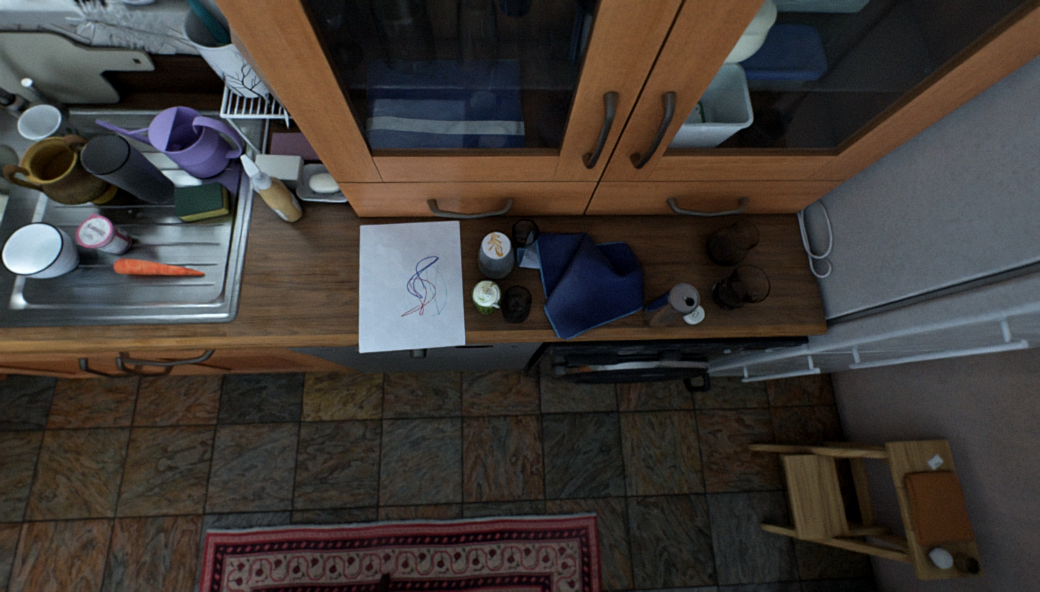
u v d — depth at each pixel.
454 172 0.840
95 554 1.600
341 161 0.792
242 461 1.704
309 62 0.570
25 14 0.852
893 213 0.846
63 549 1.599
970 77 0.633
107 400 1.740
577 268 0.969
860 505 1.641
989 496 1.299
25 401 1.725
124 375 1.272
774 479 1.775
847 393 1.809
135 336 0.927
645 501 1.731
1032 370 1.191
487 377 1.830
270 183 0.901
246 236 0.992
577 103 0.661
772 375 1.280
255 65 0.743
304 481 1.695
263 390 1.776
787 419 1.841
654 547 1.690
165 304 0.947
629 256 1.007
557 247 0.999
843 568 1.701
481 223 1.030
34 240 0.931
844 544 1.469
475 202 0.962
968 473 1.355
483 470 1.734
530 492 1.721
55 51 0.944
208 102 1.082
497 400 1.807
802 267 1.038
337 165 0.804
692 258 1.031
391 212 0.997
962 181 0.722
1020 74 0.642
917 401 1.513
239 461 1.703
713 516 1.728
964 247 0.721
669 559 1.681
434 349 1.115
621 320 0.984
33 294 0.944
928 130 0.777
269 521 1.653
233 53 0.793
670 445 1.792
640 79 0.617
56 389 1.742
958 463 1.383
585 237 0.994
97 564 1.592
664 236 1.042
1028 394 1.201
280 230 1.003
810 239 1.065
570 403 1.818
